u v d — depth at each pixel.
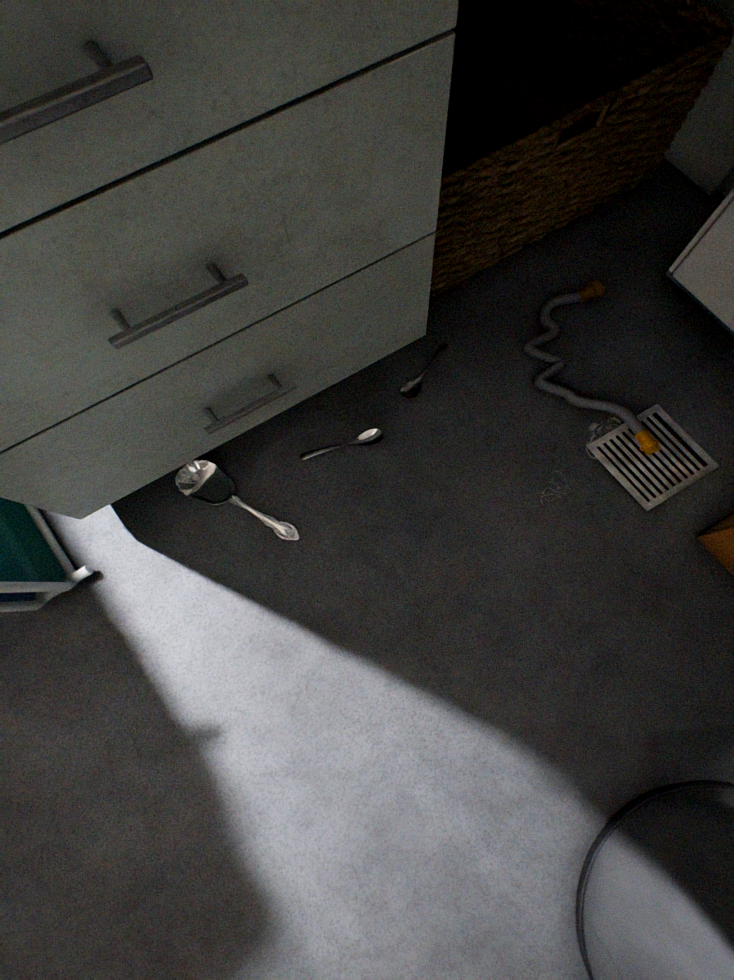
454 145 0.841
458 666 0.782
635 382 0.904
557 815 0.729
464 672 0.780
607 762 0.746
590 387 0.902
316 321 0.628
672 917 0.529
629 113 0.788
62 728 0.765
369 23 0.352
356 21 0.346
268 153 0.397
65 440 0.570
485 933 0.693
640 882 0.598
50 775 0.748
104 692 0.777
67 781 0.746
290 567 0.824
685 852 0.588
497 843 0.720
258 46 0.327
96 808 0.736
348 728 0.761
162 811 0.734
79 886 0.711
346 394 0.903
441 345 0.922
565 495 0.851
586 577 0.816
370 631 0.797
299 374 0.719
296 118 0.384
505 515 0.843
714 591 0.808
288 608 0.807
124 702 0.773
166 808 0.735
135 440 0.644
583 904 0.681
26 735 0.762
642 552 0.825
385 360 0.920
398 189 0.506
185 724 0.764
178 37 0.301
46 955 0.691
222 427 0.665
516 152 0.721
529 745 0.753
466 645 0.790
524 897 0.703
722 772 0.741
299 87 0.365
